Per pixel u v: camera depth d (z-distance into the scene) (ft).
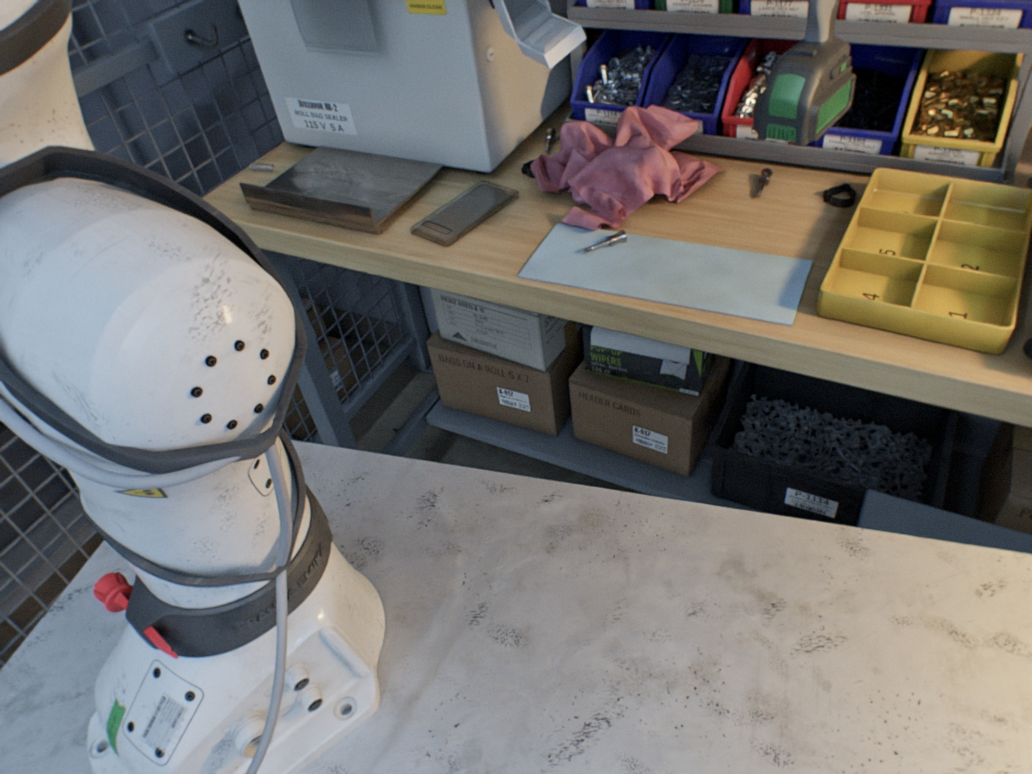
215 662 1.552
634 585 1.944
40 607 5.756
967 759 1.562
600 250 3.132
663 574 1.957
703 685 1.736
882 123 3.321
